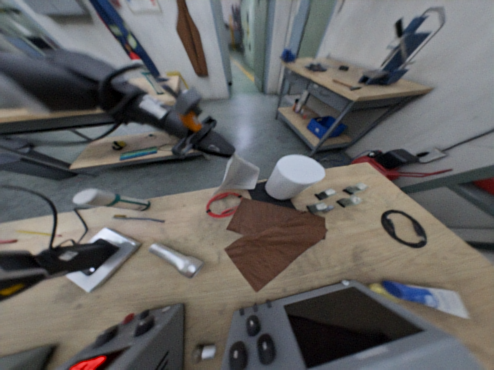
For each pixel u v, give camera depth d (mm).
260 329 183
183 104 142
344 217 351
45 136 2066
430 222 337
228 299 254
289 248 303
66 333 231
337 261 289
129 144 1506
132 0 1511
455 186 323
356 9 1114
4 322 241
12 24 3237
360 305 189
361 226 335
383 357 123
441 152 885
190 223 350
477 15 654
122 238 314
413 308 240
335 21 1305
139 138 1578
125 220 359
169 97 845
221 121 2242
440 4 740
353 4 1124
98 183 1441
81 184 1437
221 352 214
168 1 1566
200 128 200
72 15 1531
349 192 387
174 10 1635
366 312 175
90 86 136
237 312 230
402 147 1095
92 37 1713
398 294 230
